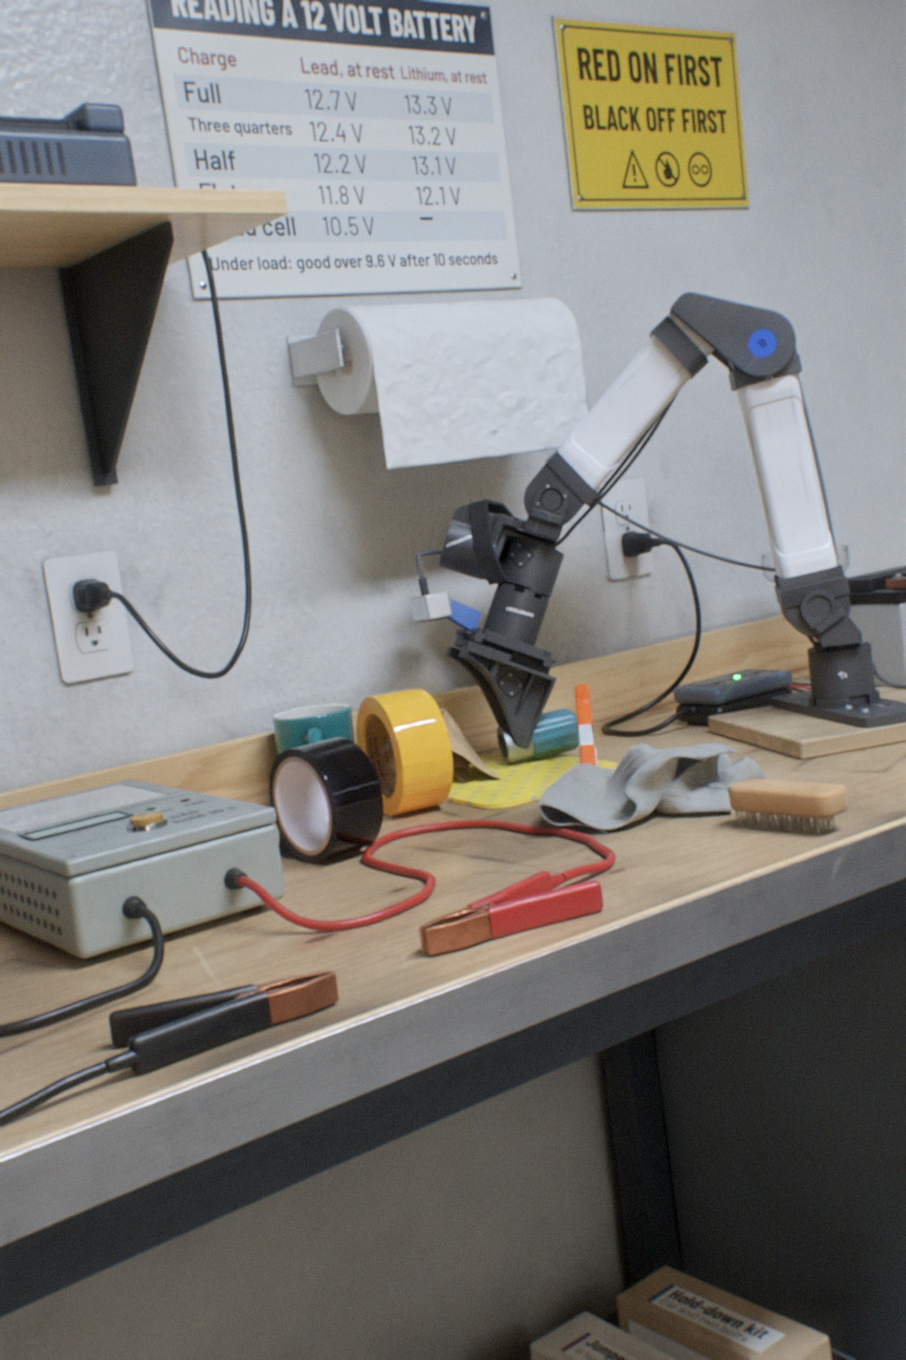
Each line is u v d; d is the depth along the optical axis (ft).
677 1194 5.939
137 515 4.854
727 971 3.706
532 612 5.114
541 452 5.823
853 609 5.913
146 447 4.868
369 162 5.321
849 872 3.749
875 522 6.986
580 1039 3.433
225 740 5.056
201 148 4.946
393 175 5.380
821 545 4.985
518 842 4.145
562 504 5.028
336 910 3.701
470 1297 5.717
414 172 5.432
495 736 5.638
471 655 5.029
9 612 4.621
